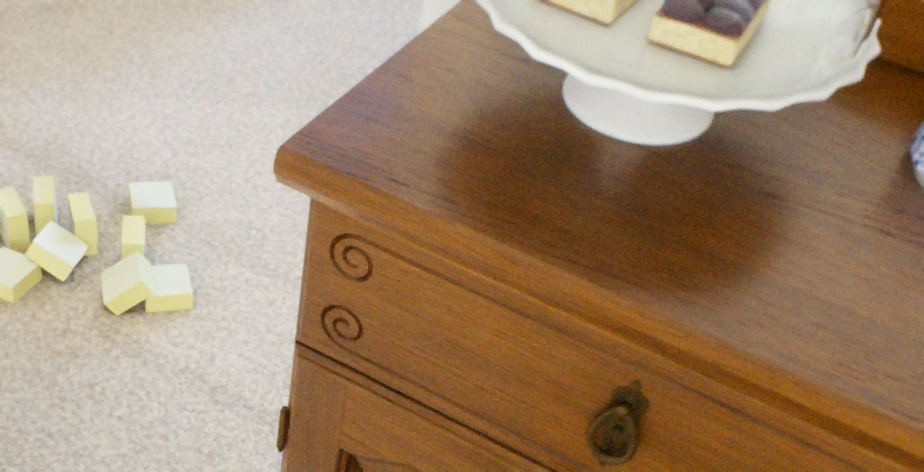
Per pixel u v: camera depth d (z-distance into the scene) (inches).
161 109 97.63
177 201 89.98
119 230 87.41
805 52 35.47
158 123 96.34
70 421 75.09
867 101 40.95
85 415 75.49
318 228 39.34
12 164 91.76
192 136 95.45
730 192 37.11
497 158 37.56
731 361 32.59
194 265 85.37
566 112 39.46
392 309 39.65
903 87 41.67
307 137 37.71
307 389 44.49
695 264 34.73
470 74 40.62
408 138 37.99
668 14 34.70
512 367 38.22
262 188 91.61
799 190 37.38
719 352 32.66
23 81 99.09
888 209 37.01
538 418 38.90
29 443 73.73
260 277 84.95
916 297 34.34
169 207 87.31
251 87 100.45
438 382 40.47
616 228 35.61
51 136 94.37
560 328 36.36
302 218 89.53
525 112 39.32
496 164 37.35
